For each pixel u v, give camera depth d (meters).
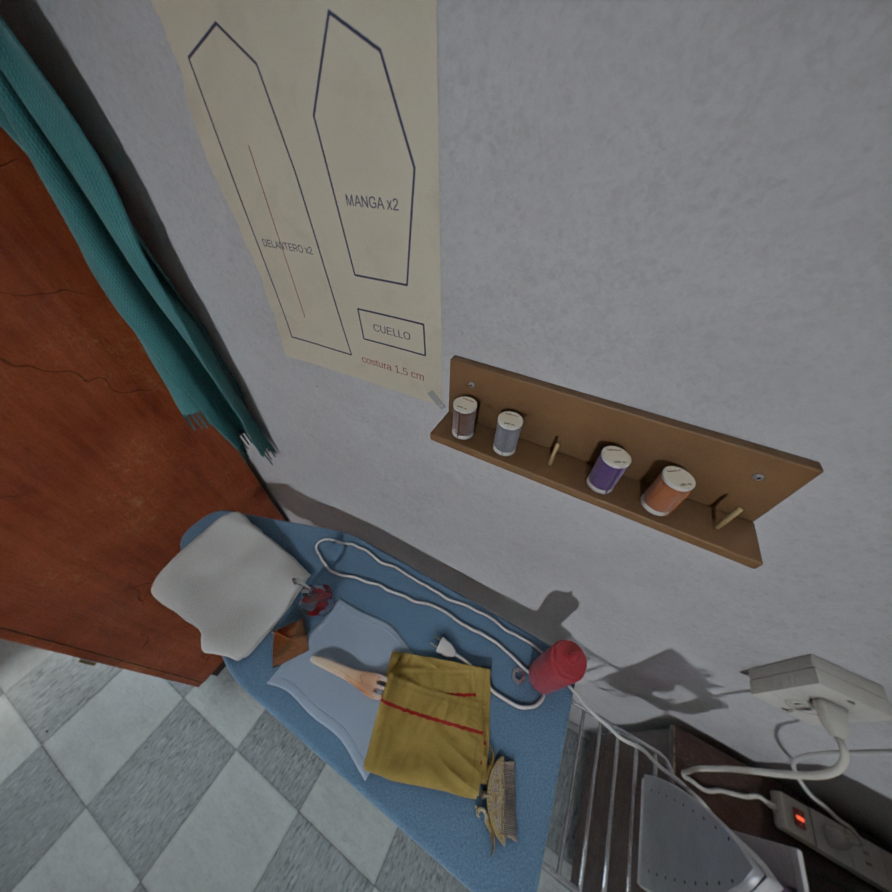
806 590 0.335
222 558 0.689
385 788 0.468
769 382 0.236
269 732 1.105
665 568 0.415
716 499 0.302
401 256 0.312
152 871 0.891
